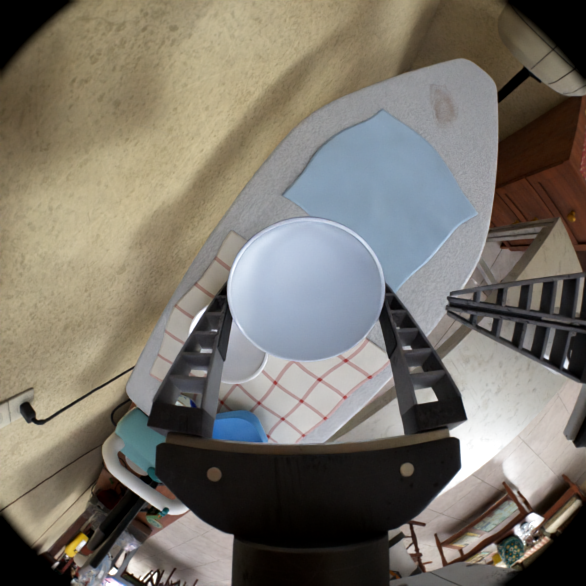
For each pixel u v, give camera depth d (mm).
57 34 61
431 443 81
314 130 327
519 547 644
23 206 139
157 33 130
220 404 398
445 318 1151
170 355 398
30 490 291
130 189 267
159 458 81
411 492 68
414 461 76
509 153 726
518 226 591
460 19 446
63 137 137
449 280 330
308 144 331
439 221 318
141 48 133
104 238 279
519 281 87
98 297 338
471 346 483
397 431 529
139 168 256
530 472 1166
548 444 1121
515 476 1189
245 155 458
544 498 1166
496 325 96
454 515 1294
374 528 60
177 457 81
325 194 337
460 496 1265
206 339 132
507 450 1178
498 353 475
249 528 62
